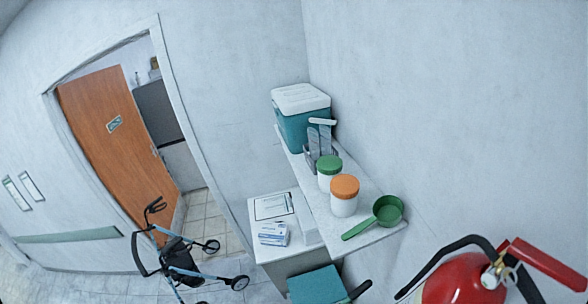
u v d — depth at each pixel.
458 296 0.158
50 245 1.019
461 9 0.191
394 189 0.531
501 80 0.172
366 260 0.842
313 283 1.045
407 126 0.422
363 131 0.642
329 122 0.784
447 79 0.274
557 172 0.102
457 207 0.304
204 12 0.734
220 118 1.028
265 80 0.993
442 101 0.301
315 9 0.704
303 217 0.977
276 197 1.342
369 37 0.456
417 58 0.329
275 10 0.819
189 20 0.732
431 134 0.351
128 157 1.466
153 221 1.611
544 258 0.074
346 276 1.273
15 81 0.375
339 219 0.541
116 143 1.316
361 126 0.646
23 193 0.673
